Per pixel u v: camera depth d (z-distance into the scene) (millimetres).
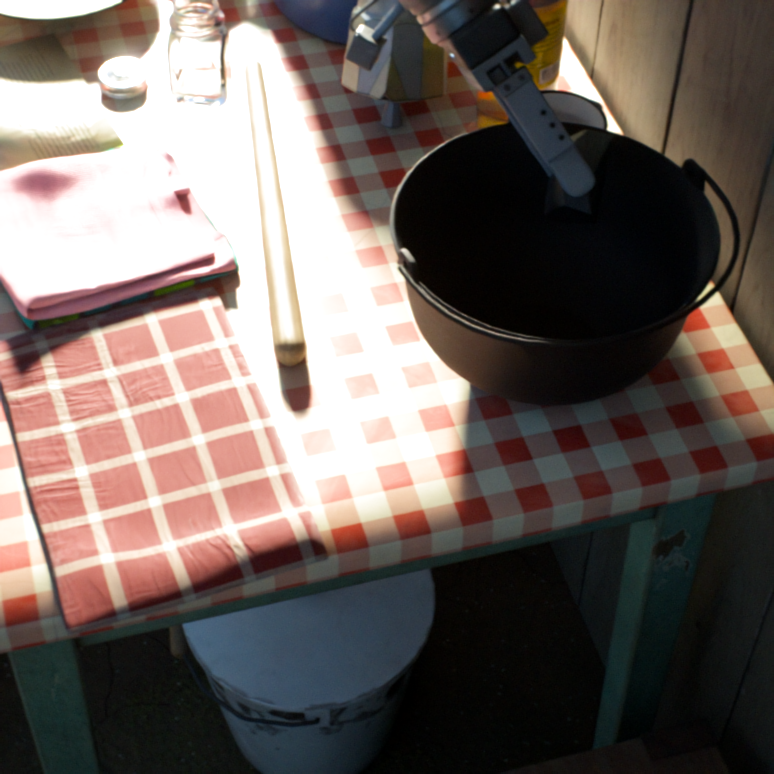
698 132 1386
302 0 1600
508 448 1258
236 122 1531
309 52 1612
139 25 1636
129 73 1553
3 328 1335
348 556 1189
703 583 1585
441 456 1251
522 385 1196
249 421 1260
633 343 1165
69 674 1289
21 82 1559
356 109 1550
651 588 1456
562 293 1362
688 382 1312
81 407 1268
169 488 1214
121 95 1549
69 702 1319
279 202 1422
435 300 1163
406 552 1206
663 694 1771
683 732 1529
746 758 1561
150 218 1412
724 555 1517
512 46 1143
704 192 1258
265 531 1173
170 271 1365
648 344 1180
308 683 1665
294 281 1355
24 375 1289
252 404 1273
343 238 1422
